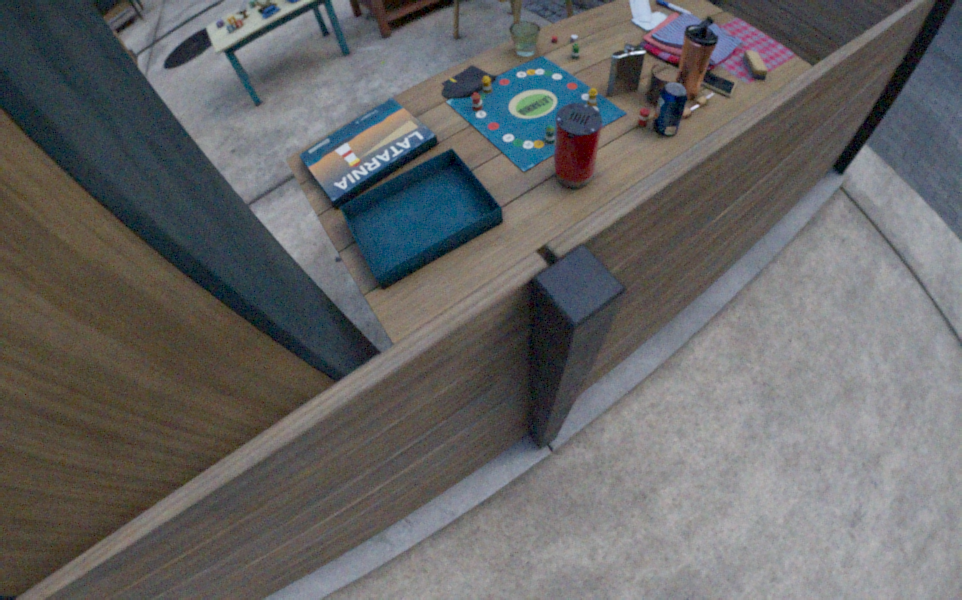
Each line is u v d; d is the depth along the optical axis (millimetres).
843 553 1034
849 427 1230
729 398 1363
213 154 2283
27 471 373
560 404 667
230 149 2274
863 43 515
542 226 834
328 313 961
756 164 586
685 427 1344
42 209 230
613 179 869
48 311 285
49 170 217
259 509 427
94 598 342
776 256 1580
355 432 409
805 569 1045
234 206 647
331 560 1132
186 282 383
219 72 2770
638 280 642
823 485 1162
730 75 1002
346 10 2898
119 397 421
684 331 1384
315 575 1152
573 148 753
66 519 497
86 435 419
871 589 941
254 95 2364
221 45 1994
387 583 1221
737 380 1386
